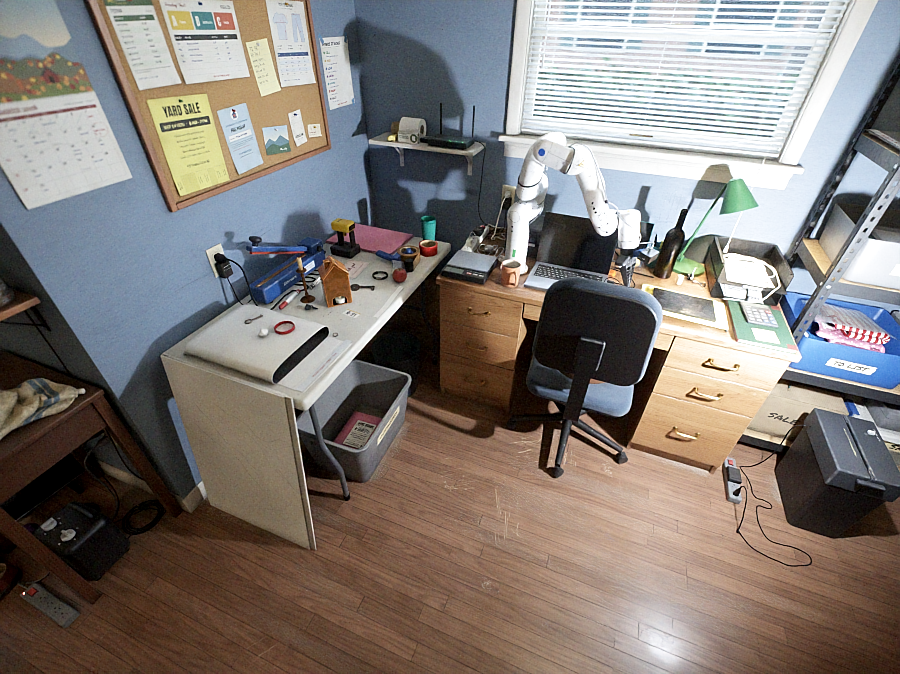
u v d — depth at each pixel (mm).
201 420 1509
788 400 1895
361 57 2108
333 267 1597
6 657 1368
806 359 1731
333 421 2054
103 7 1089
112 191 1219
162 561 1613
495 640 1430
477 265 1884
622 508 1821
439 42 1944
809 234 1819
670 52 1676
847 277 1525
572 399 1640
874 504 1557
